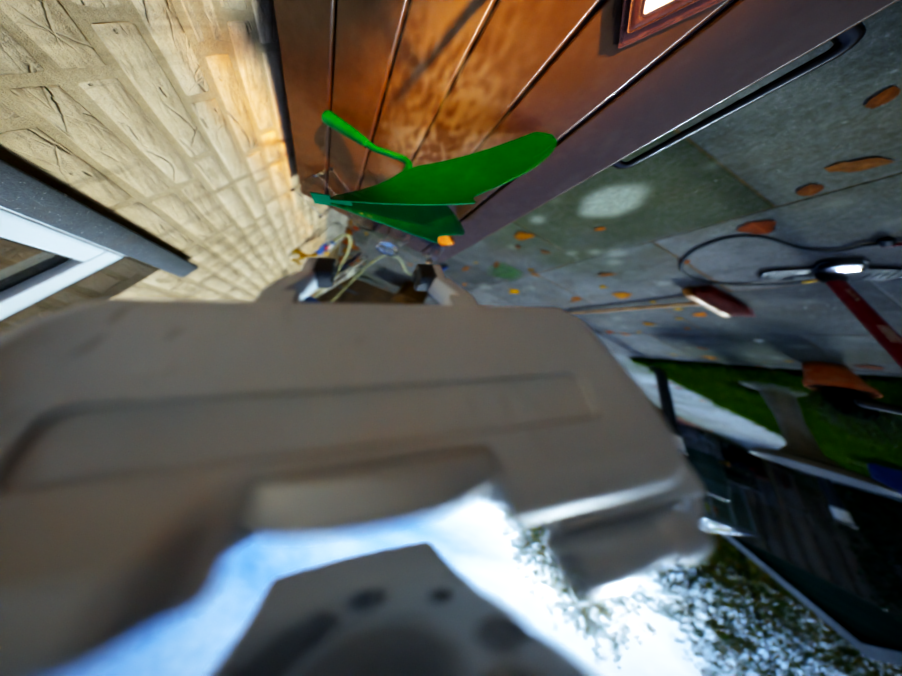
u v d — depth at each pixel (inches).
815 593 163.48
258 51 15.45
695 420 134.58
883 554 130.64
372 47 12.15
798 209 26.86
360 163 20.07
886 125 19.50
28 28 8.43
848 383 44.93
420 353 2.81
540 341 3.35
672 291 46.35
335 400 2.27
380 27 11.29
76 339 2.21
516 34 9.87
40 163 10.95
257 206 27.29
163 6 10.66
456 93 12.66
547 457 2.11
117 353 2.18
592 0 8.42
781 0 7.19
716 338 55.26
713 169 26.37
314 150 20.68
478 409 2.45
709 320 50.21
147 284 21.88
